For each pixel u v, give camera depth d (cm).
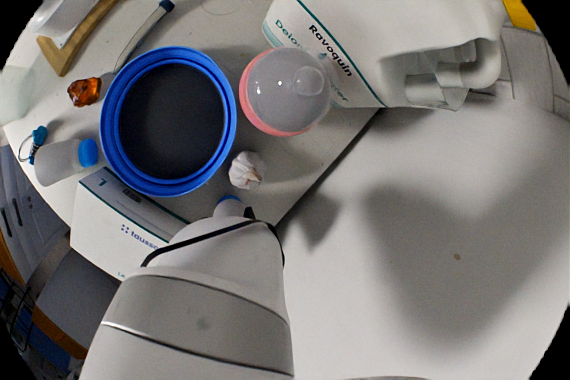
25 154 9.5
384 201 19.9
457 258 10.4
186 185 22.1
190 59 17.0
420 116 21.9
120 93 15.4
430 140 18.6
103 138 15.2
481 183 11.1
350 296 16.1
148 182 20.8
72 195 17.4
